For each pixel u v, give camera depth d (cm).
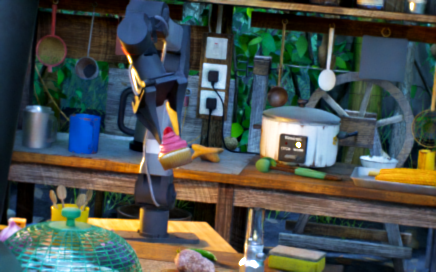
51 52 420.6
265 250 615.1
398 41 388.1
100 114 804.0
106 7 404.6
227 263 218.2
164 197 249.2
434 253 543.8
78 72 401.4
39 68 867.3
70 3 406.3
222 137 406.0
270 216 662.1
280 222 655.2
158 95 221.5
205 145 415.4
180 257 206.0
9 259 15.0
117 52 402.6
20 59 15.6
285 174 365.6
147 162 248.9
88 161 362.0
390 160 389.0
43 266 198.3
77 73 400.0
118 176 364.1
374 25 391.9
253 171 366.0
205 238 261.1
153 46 223.7
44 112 381.7
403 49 388.1
